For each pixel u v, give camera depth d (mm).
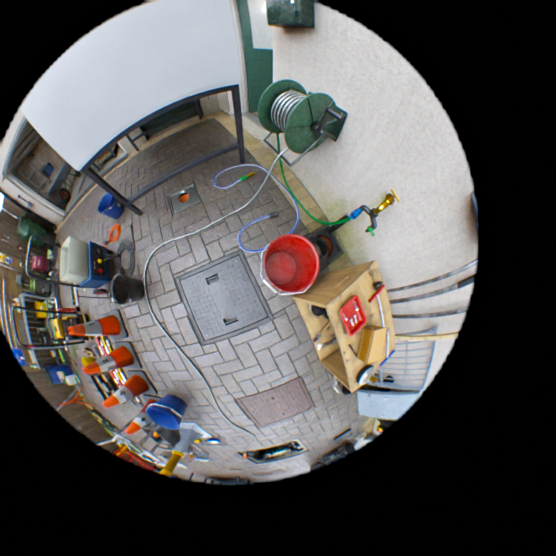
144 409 372
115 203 1062
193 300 857
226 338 754
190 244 987
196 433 348
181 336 775
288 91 381
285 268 851
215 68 379
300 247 723
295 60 304
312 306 653
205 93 519
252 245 931
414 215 236
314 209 961
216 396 579
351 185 576
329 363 482
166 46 171
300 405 449
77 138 309
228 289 859
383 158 303
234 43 242
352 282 383
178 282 905
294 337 697
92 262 749
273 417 431
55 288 1016
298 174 1028
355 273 435
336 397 392
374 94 143
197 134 1464
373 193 447
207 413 499
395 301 330
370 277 365
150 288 909
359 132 351
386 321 277
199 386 620
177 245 995
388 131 203
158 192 1196
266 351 690
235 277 879
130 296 728
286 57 322
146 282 927
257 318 777
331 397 409
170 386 619
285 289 621
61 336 393
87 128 315
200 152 1312
